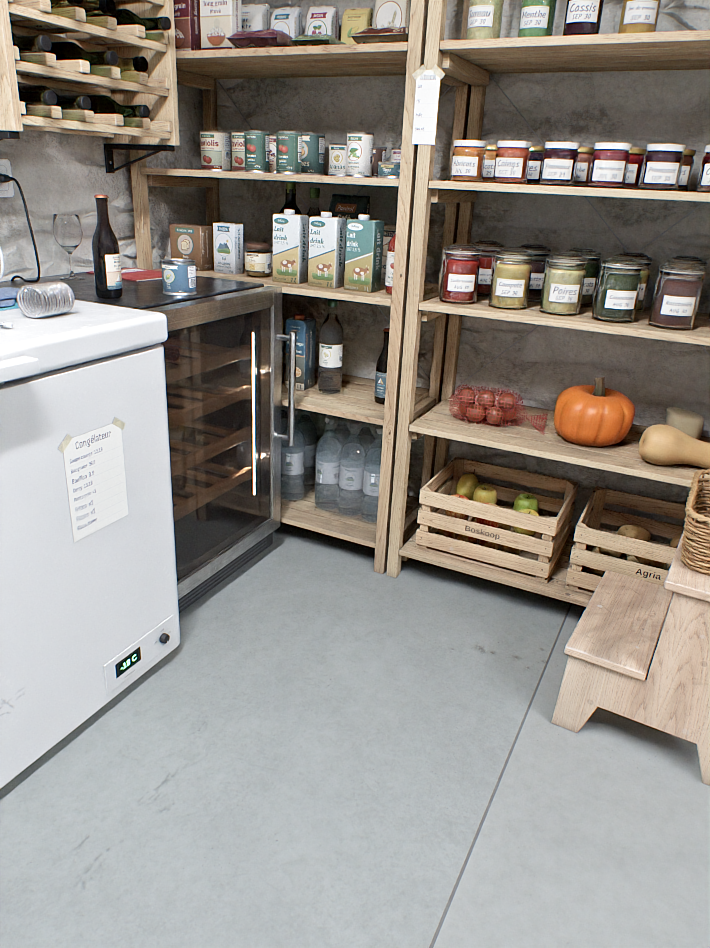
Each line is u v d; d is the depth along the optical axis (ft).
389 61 6.084
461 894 4.038
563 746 5.144
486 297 6.639
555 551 6.740
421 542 7.057
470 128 6.627
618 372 6.851
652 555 6.042
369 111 7.128
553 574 6.773
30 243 6.351
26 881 3.999
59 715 4.782
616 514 7.110
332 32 6.674
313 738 5.111
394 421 6.651
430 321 7.550
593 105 6.225
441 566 6.934
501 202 6.835
